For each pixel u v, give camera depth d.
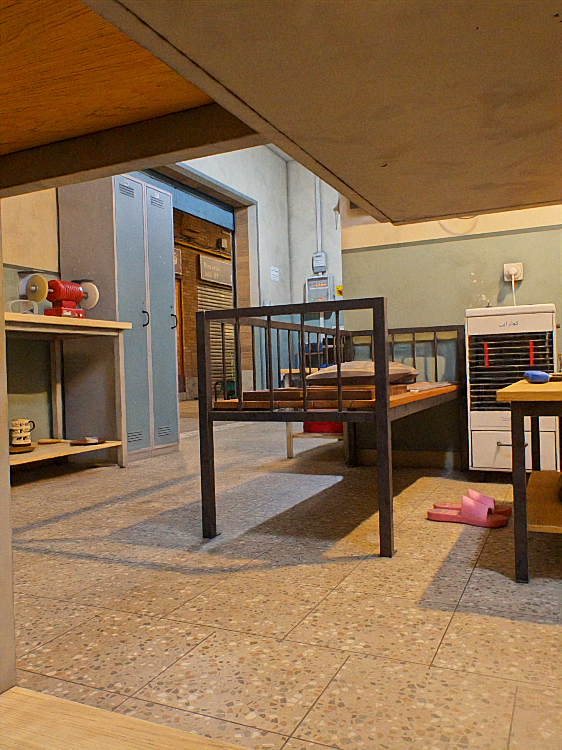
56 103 0.586
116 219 3.694
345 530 2.040
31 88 0.554
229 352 13.001
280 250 6.915
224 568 1.686
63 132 0.657
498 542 1.850
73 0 0.426
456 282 3.153
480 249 3.100
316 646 1.196
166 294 4.138
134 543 1.962
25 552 1.899
